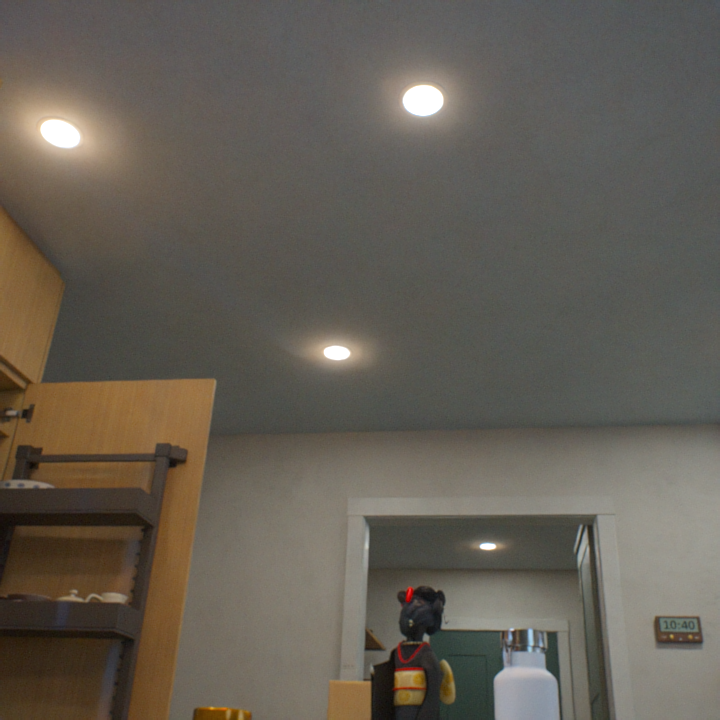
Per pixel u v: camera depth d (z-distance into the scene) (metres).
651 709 3.114
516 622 5.909
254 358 3.234
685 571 3.326
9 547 2.227
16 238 2.450
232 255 2.604
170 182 2.297
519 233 2.433
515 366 3.194
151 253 2.614
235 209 2.392
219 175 2.260
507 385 3.347
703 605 3.255
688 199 2.261
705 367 3.131
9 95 2.027
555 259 2.543
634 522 3.451
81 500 2.094
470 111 2.005
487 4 1.730
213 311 2.922
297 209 2.379
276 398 3.564
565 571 6.036
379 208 2.358
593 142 2.081
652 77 1.885
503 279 2.656
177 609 2.107
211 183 2.292
